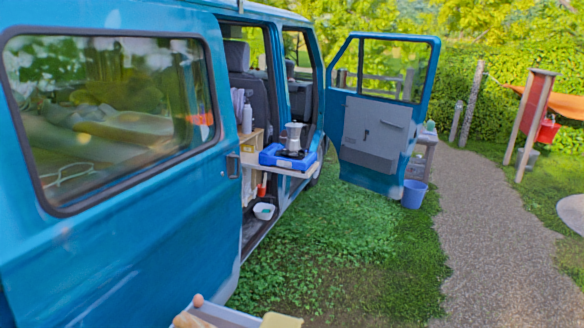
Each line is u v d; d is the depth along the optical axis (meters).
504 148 6.425
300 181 3.455
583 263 3.111
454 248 3.208
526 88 5.188
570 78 5.993
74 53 7.160
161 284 1.341
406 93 6.898
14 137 0.799
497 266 2.985
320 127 3.869
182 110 1.541
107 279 1.060
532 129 4.645
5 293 0.791
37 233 0.853
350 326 2.259
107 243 1.051
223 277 1.874
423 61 6.832
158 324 1.372
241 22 2.118
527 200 4.346
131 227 1.139
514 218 3.858
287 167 2.487
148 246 1.219
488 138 7.046
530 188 4.733
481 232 3.518
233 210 1.833
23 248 0.820
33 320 0.855
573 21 9.969
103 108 2.307
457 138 6.879
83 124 1.993
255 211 2.680
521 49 6.298
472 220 3.750
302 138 3.839
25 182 0.824
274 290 2.530
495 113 6.654
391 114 3.203
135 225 1.155
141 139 1.851
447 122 7.176
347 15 12.515
